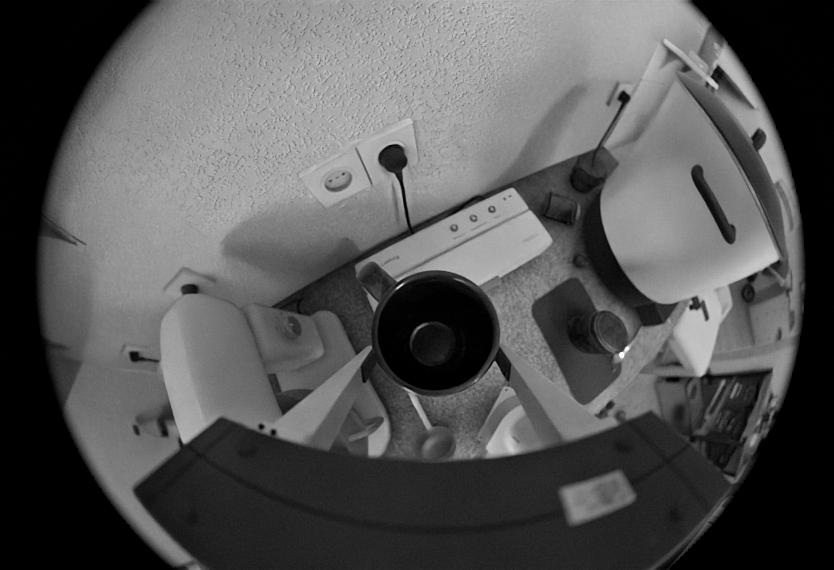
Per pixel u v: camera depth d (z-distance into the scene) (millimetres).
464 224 454
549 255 492
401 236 542
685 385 719
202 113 122
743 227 80
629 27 132
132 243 152
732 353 602
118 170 79
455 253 439
